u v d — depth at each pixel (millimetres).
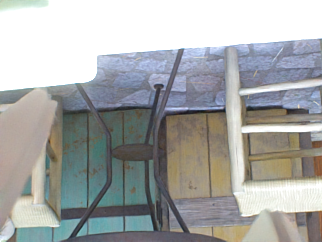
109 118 2602
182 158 2606
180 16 290
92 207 2108
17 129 74
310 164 2623
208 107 2644
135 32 302
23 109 79
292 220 2507
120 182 2530
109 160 2158
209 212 2540
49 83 271
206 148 2609
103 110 2646
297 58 2294
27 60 253
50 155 2371
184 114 2710
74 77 266
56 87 2448
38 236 2510
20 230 2524
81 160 2569
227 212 2534
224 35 306
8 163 67
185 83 2442
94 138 2587
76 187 2543
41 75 264
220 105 2639
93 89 2469
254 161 2579
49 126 80
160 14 288
